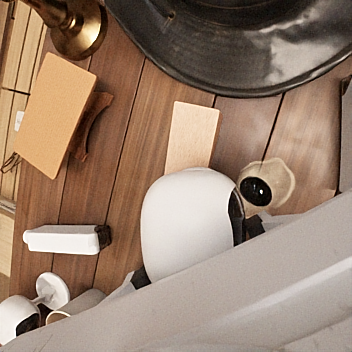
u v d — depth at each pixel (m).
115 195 0.336
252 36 0.246
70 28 0.292
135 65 0.305
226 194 0.118
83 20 0.298
